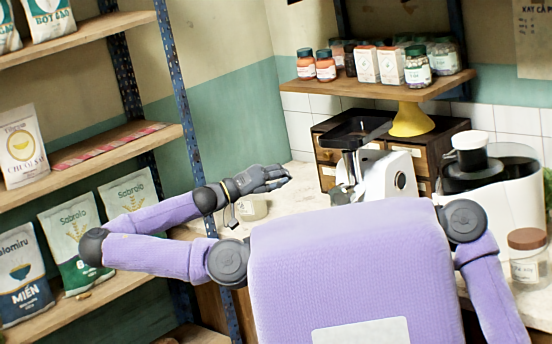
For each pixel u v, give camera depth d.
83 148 2.692
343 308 1.848
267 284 1.854
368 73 2.689
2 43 2.363
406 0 2.476
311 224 1.977
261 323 1.879
